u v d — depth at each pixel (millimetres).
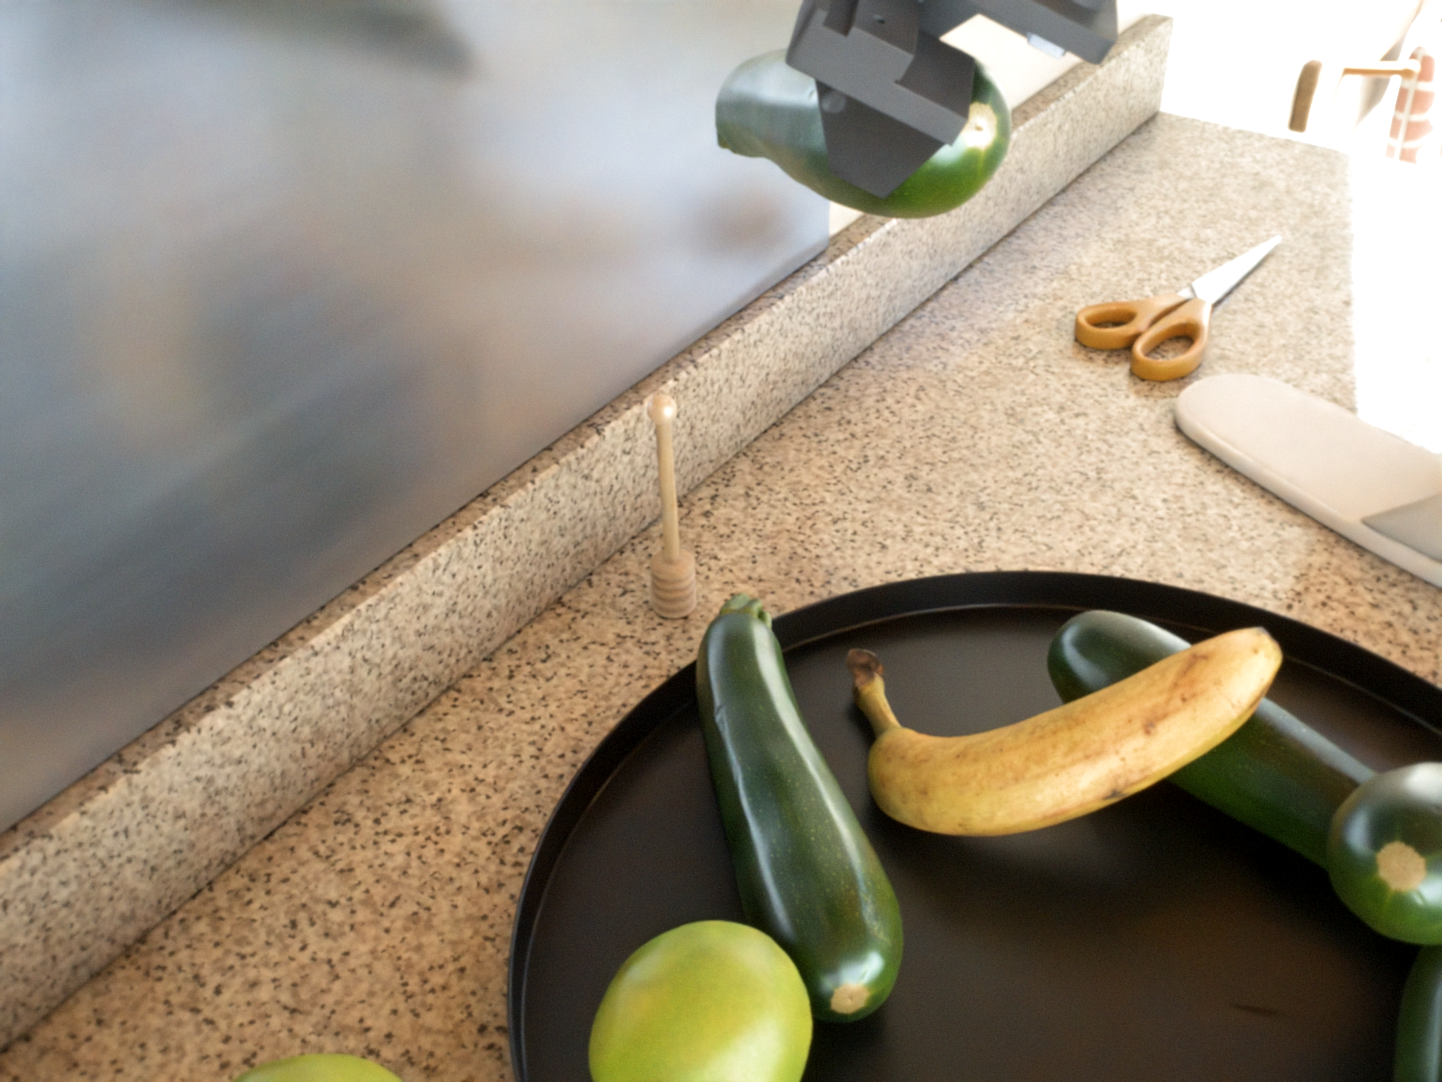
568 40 598
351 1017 527
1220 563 718
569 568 702
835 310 831
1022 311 913
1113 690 556
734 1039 445
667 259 704
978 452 795
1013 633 678
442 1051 516
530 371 648
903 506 758
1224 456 780
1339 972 533
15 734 492
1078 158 1048
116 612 509
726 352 752
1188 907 556
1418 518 697
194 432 510
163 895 555
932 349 879
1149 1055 508
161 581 521
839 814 534
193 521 523
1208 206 1022
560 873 574
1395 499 740
